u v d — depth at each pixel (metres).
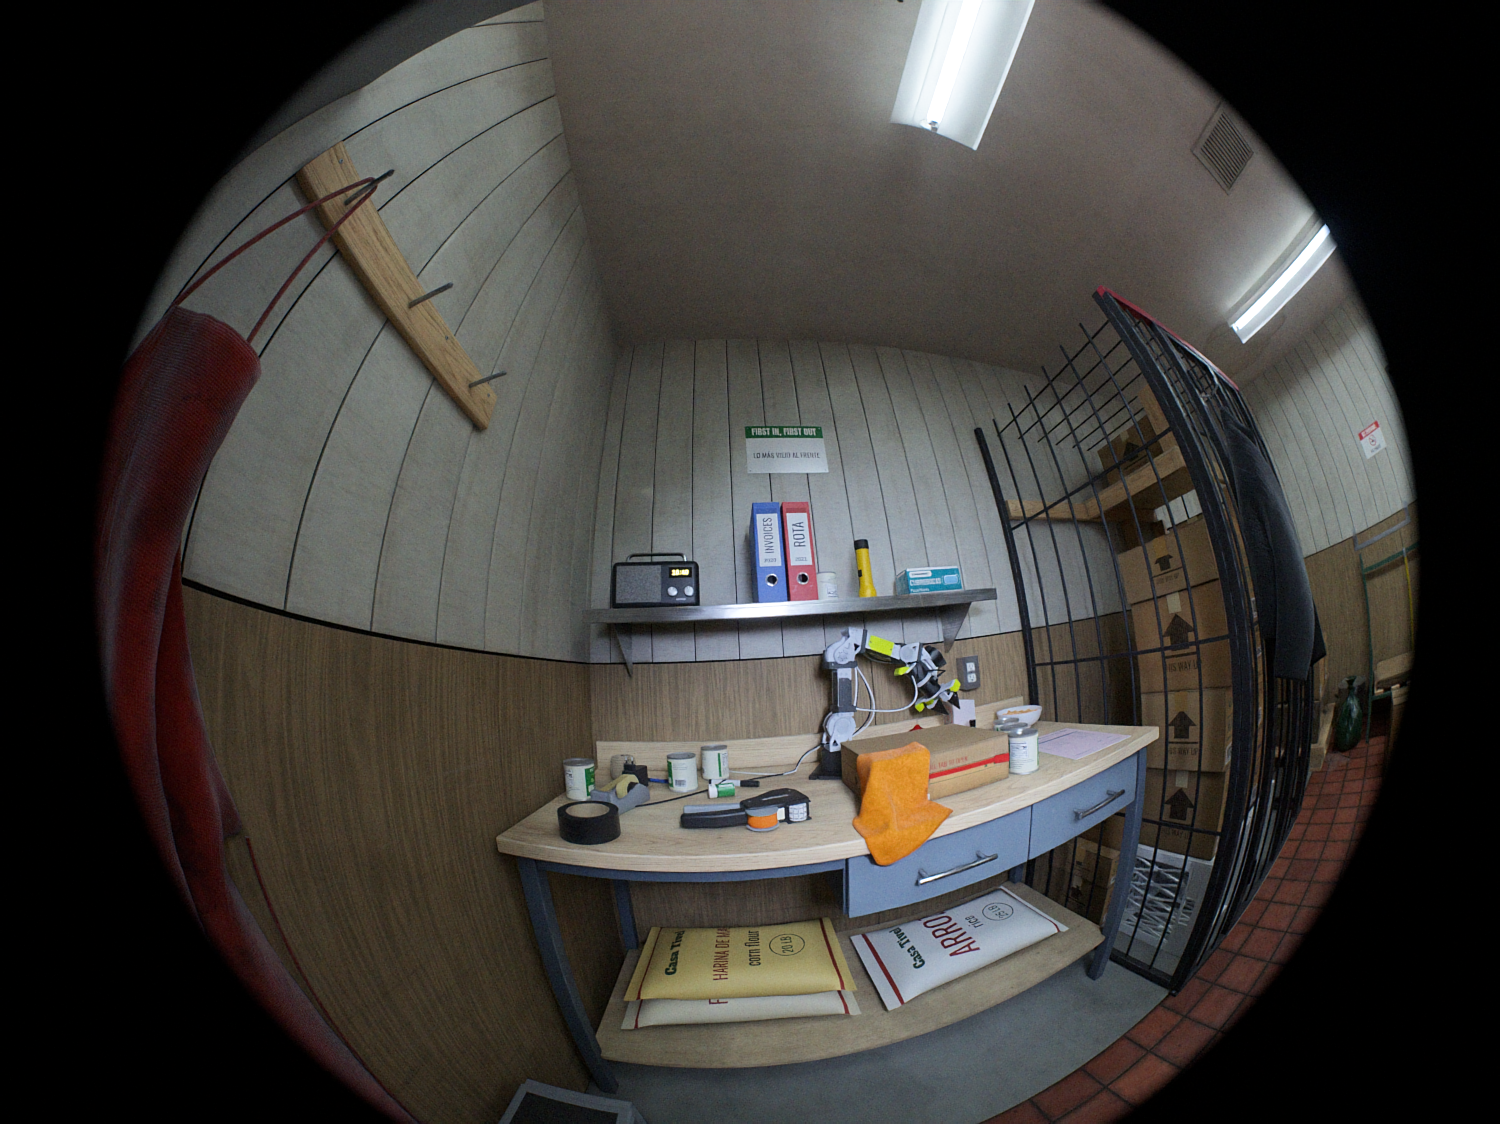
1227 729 0.458
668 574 1.104
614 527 1.298
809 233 1.053
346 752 0.250
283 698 0.177
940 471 1.446
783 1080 0.386
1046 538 1.405
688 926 0.940
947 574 1.130
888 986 0.590
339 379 0.247
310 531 0.237
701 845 0.549
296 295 0.138
